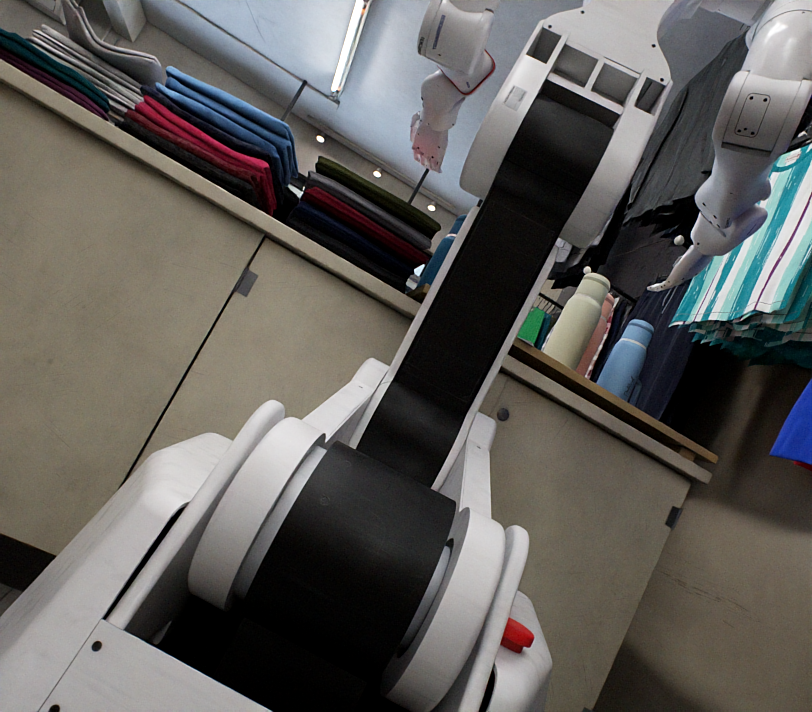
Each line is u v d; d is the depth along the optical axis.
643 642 1.702
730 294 1.533
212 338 1.048
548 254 0.781
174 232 1.033
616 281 2.951
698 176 1.932
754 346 1.653
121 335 1.008
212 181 1.120
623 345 1.648
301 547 0.406
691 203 2.022
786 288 1.361
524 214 0.779
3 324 0.963
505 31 3.289
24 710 0.360
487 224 0.782
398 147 5.204
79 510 0.987
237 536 0.405
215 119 1.155
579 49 0.807
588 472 1.232
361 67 4.309
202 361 1.043
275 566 0.404
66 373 0.986
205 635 0.577
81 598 0.394
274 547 0.405
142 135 1.111
